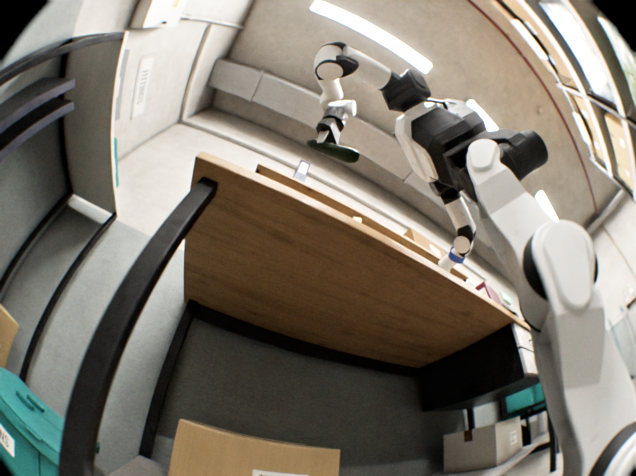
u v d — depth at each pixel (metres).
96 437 0.133
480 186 0.387
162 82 1.053
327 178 2.061
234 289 0.753
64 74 0.275
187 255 0.648
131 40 0.522
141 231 0.944
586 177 1.720
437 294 0.678
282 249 0.595
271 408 0.800
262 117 2.175
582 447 0.070
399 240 1.529
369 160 2.462
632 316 1.109
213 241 0.595
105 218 0.855
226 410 0.714
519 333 0.761
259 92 1.779
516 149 0.404
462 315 0.762
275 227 0.544
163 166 1.253
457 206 0.866
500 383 0.711
